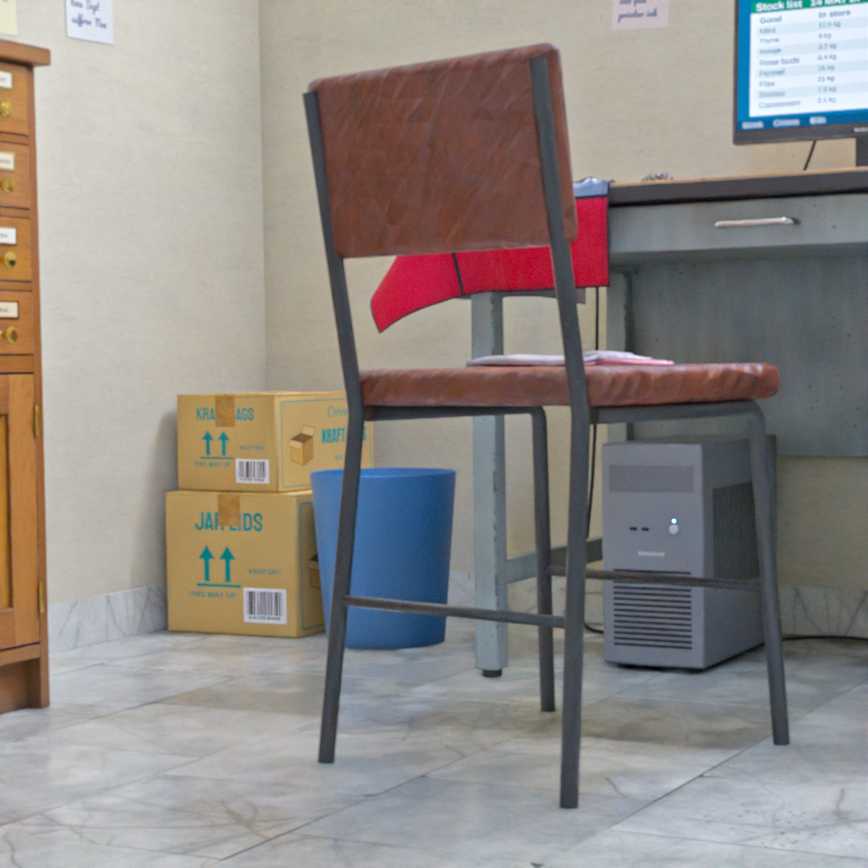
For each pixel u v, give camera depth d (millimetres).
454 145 2156
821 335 3273
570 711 2092
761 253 2994
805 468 3361
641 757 2352
